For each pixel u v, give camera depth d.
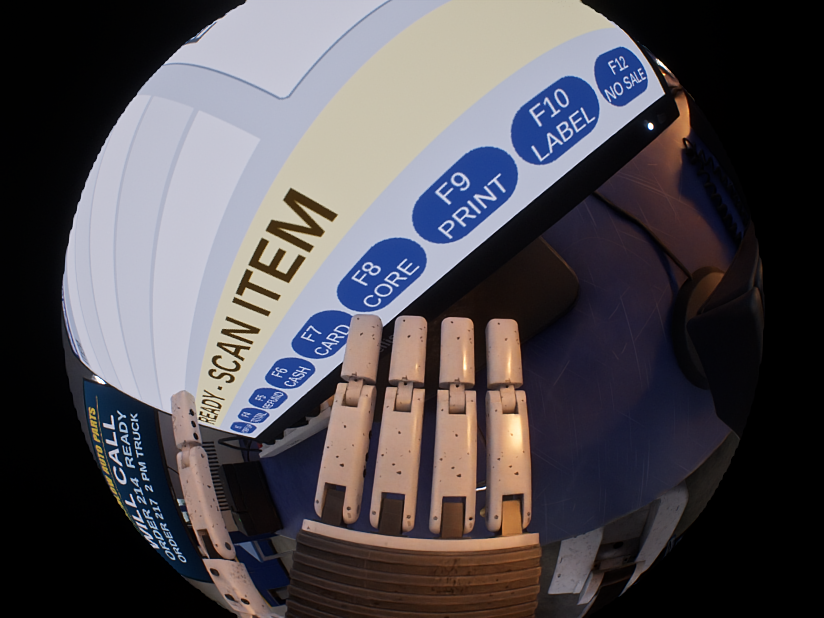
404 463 0.082
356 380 0.107
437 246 0.112
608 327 0.159
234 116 0.054
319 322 0.134
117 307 0.087
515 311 0.191
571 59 0.051
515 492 0.072
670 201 0.124
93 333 0.089
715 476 0.291
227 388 0.171
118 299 0.084
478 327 0.209
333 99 0.060
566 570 0.500
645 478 0.115
